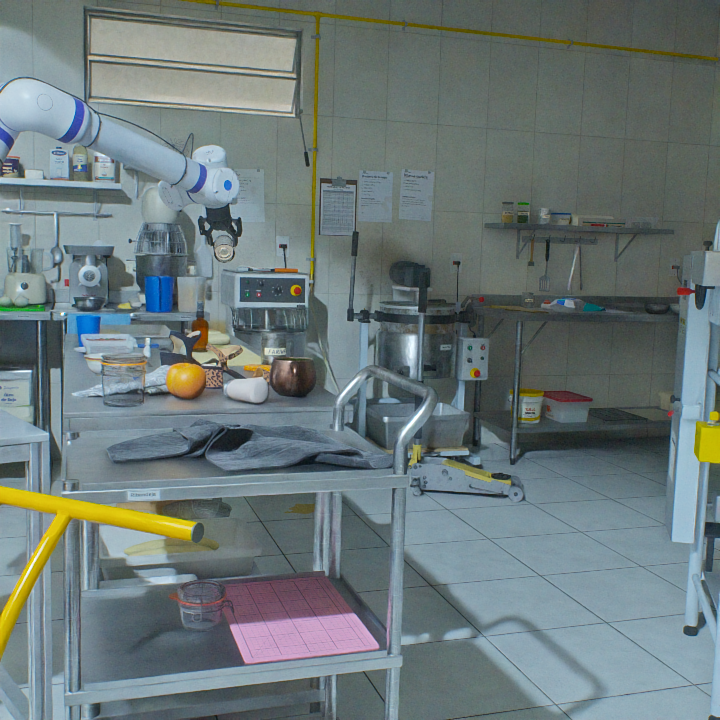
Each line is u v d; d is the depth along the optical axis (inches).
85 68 191.82
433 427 195.77
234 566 107.30
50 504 43.91
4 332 191.53
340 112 207.56
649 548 150.37
